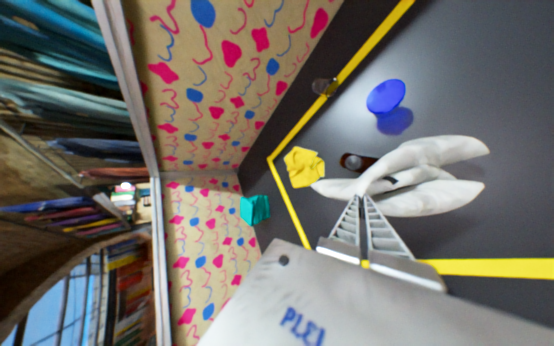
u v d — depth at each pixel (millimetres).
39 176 1446
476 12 239
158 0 277
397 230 347
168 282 588
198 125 588
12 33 610
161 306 527
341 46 417
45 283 2803
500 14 222
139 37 309
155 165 654
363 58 375
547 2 195
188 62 384
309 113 528
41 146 1217
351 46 396
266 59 461
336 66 434
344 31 407
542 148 205
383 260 60
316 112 504
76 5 571
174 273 614
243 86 513
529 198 216
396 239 72
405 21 307
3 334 2452
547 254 209
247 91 538
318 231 539
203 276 672
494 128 234
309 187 557
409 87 310
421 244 315
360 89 387
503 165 230
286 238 698
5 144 1103
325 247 75
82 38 639
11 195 1509
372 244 77
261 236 901
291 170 627
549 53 197
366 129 383
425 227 308
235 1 319
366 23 364
